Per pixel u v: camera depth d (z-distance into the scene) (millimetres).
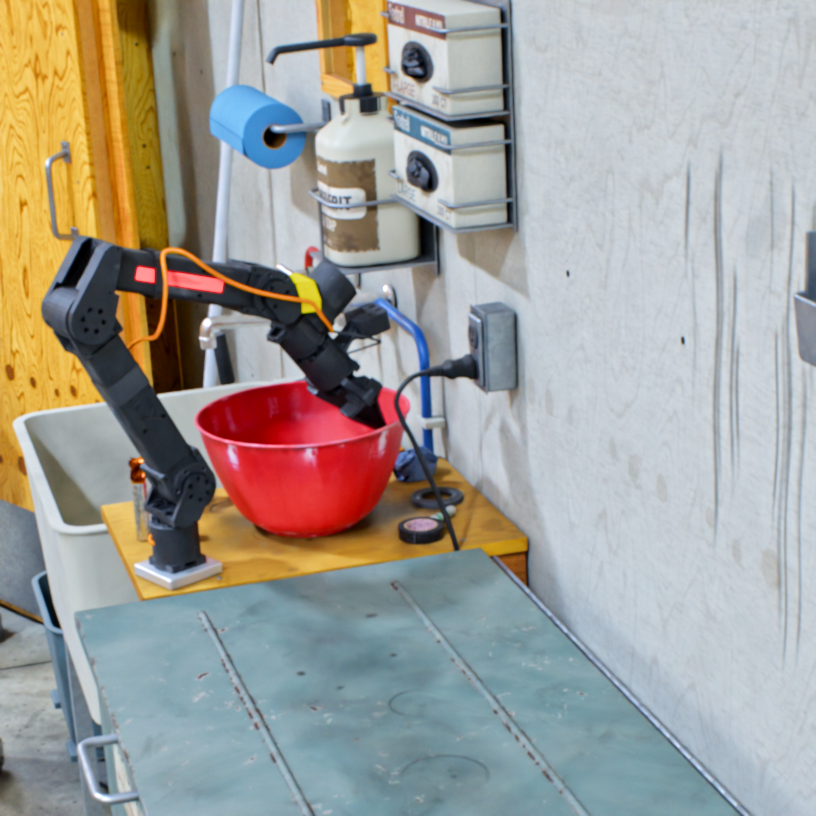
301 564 2396
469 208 2288
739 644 1852
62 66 3856
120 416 2290
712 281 1791
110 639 2207
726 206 1738
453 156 2262
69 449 3262
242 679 2078
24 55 3948
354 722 1960
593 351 2117
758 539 1776
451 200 2287
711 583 1896
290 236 3512
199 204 4377
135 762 1914
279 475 2389
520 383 2375
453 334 2620
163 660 2141
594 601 2231
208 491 2346
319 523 2443
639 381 2001
